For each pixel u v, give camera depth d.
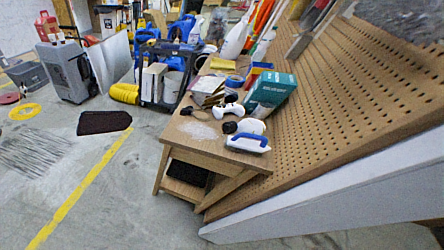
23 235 1.238
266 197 0.607
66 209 1.364
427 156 0.253
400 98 0.310
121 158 1.725
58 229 1.257
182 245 1.149
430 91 0.273
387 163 0.298
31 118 2.302
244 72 1.159
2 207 1.400
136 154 1.755
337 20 0.614
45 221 1.303
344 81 0.458
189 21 2.239
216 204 1.046
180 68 2.119
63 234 1.231
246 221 0.679
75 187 1.506
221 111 0.775
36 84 2.673
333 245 1.113
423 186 0.279
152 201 1.382
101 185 1.510
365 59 0.422
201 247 1.136
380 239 1.126
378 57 0.389
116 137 1.955
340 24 0.586
